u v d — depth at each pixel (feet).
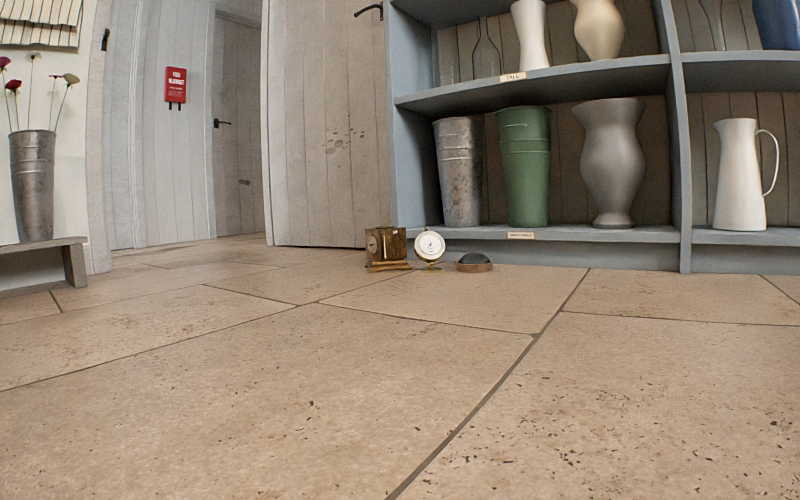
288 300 2.539
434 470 0.803
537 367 1.319
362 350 1.598
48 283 3.422
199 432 0.938
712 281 2.279
